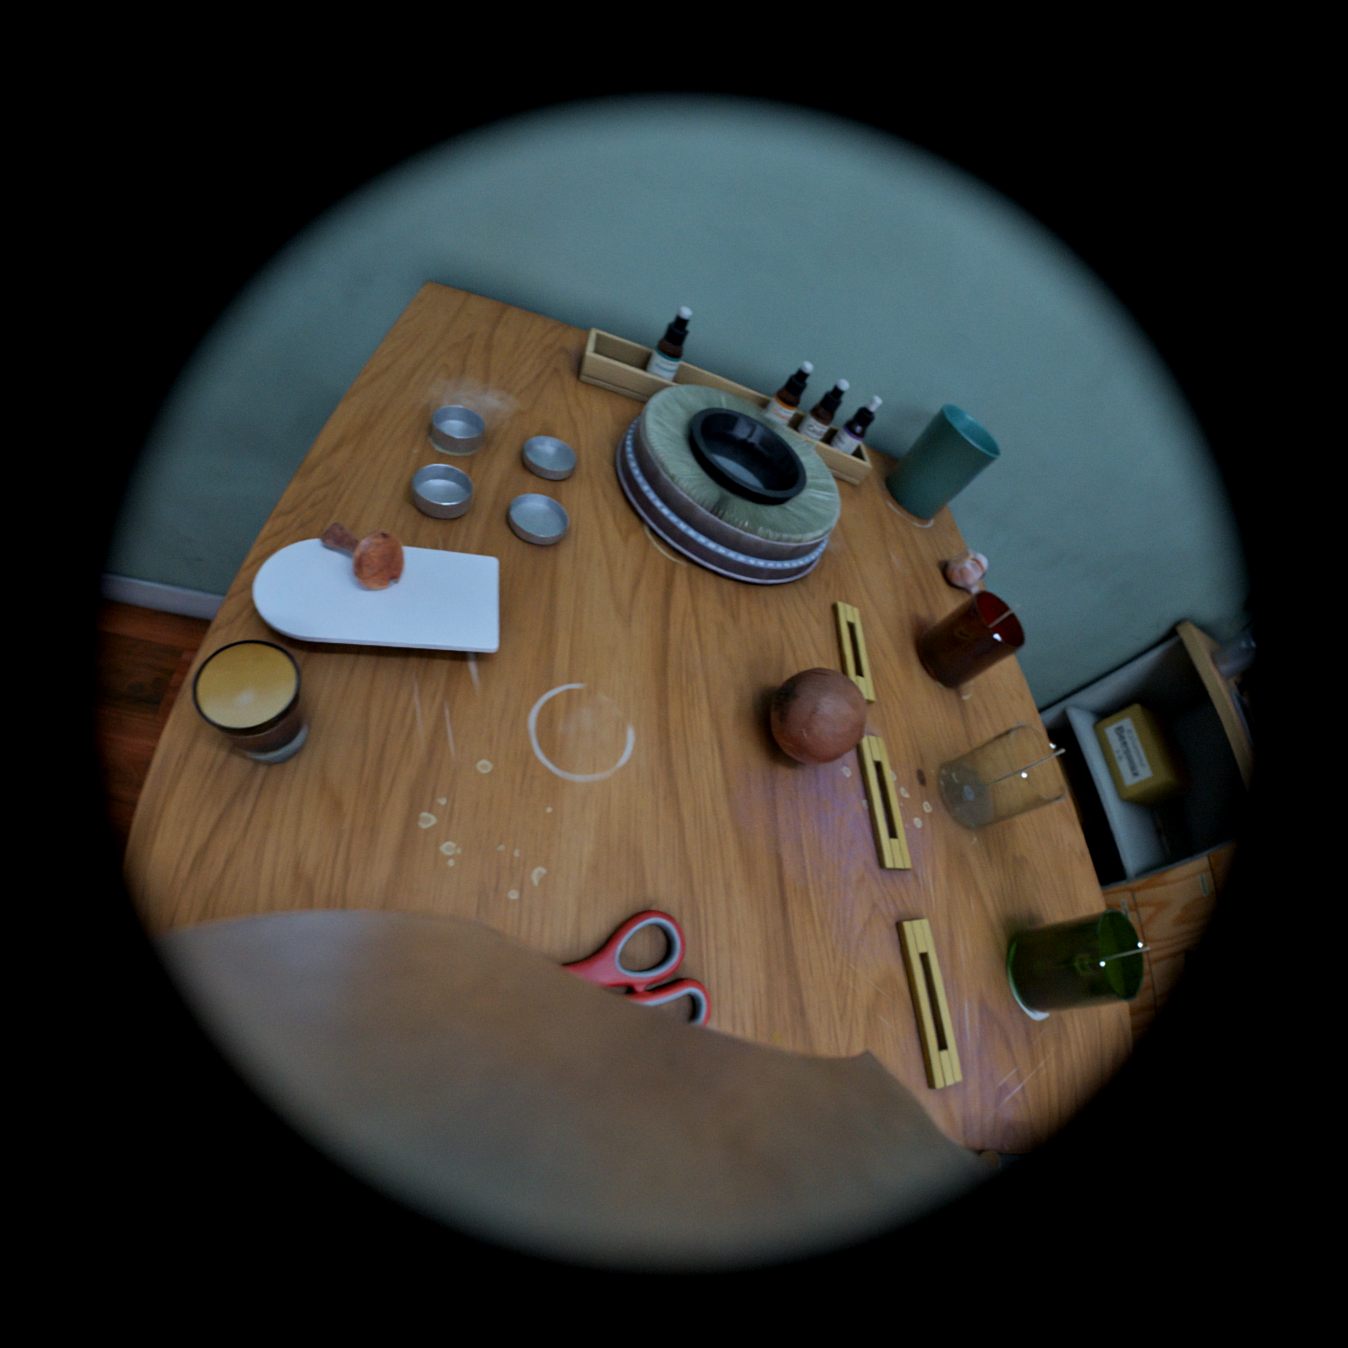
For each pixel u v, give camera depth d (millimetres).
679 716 394
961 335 654
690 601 461
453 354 509
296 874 248
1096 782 1428
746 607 486
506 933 276
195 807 241
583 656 387
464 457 441
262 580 290
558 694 362
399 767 297
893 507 718
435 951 60
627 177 501
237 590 305
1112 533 966
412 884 270
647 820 342
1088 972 333
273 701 231
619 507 486
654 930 308
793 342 672
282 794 263
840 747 368
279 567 298
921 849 423
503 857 296
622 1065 51
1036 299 599
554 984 65
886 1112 59
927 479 685
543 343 583
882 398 742
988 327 641
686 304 628
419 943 60
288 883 245
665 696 398
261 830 251
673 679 409
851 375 712
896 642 555
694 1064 57
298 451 773
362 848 268
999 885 439
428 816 290
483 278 587
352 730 296
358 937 54
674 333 548
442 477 414
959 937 394
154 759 241
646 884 321
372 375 448
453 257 562
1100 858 1796
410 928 63
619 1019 62
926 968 364
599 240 559
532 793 321
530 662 366
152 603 1034
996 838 467
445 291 567
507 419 488
